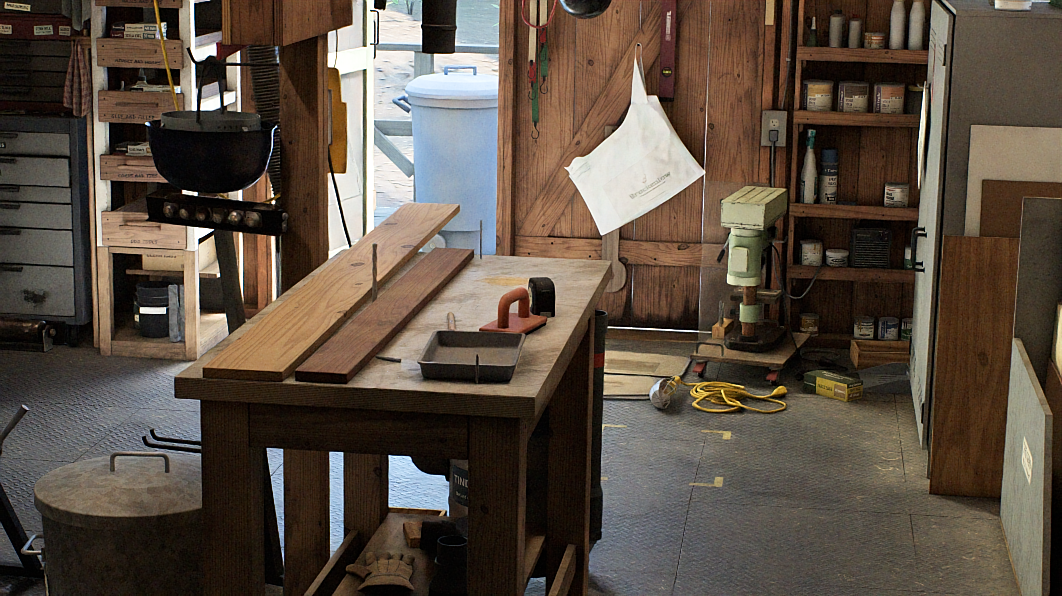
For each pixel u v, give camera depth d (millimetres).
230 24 3943
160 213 4446
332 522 5247
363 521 4470
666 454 5921
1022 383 4962
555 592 4108
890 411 6446
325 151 4400
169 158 4291
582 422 4343
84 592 3780
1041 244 5169
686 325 7490
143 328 7036
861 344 7131
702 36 7251
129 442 5944
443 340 3557
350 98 8119
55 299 7019
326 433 3340
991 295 5501
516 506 3317
